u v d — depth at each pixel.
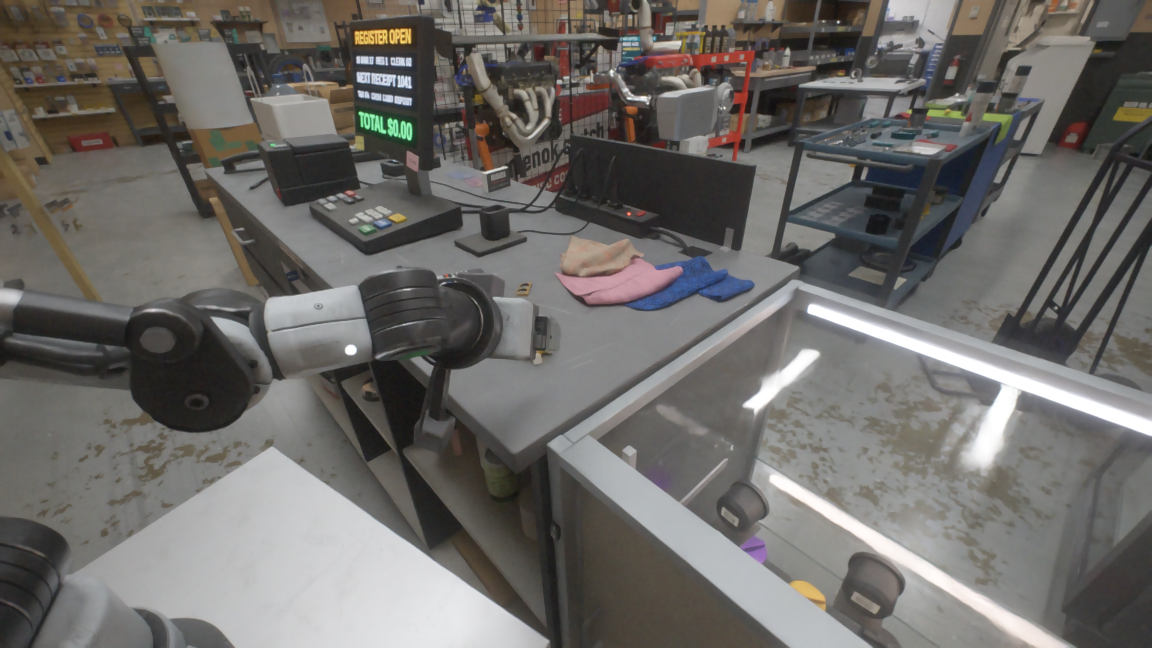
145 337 0.187
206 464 1.717
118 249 3.556
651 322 0.684
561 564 0.603
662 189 0.975
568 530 0.566
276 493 0.590
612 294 0.727
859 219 2.269
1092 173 4.816
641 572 0.512
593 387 0.560
